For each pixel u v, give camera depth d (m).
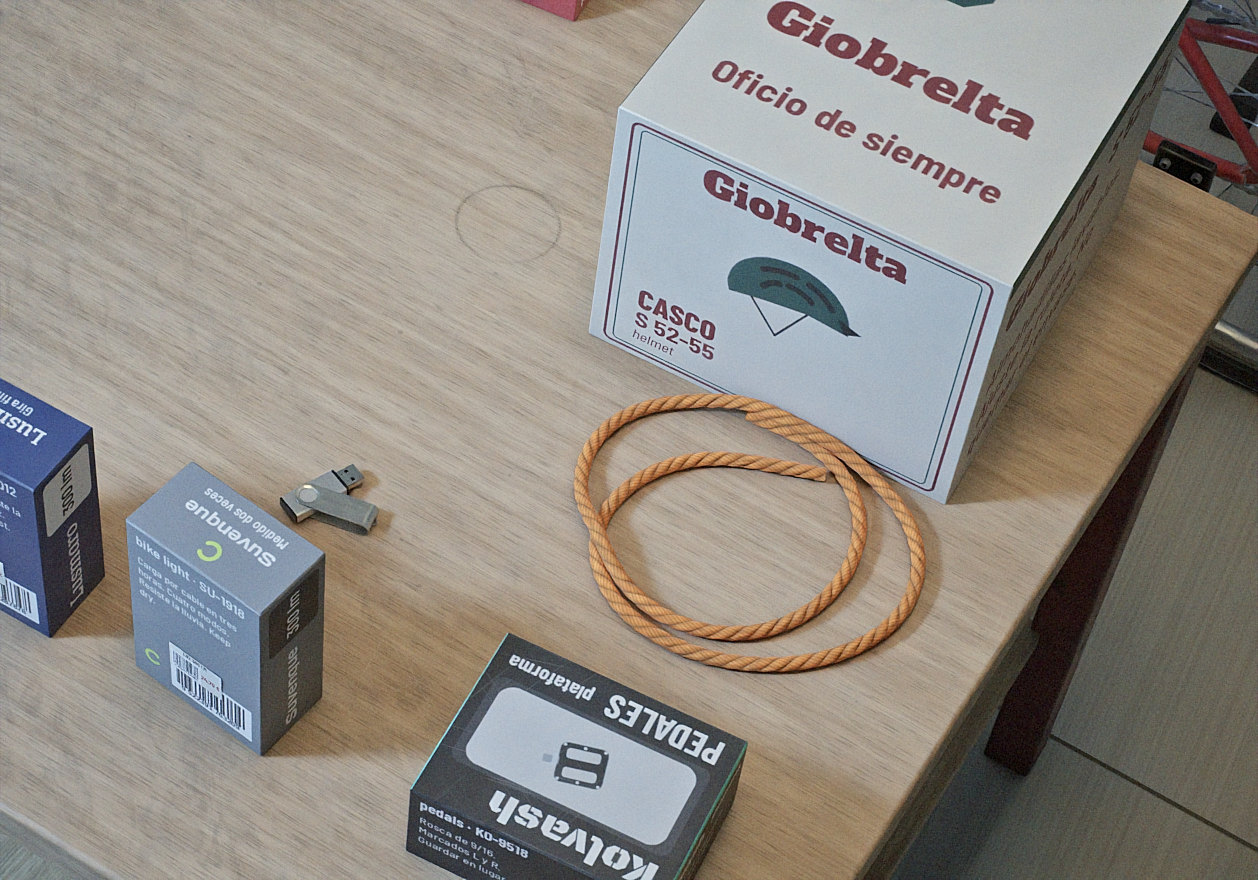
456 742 1.388
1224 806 2.226
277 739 1.445
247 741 1.439
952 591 1.555
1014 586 1.561
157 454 1.558
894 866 1.950
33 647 1.469
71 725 1.441
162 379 1.592
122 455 1.555
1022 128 1.522
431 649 1.494
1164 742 2.259
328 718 1.460
